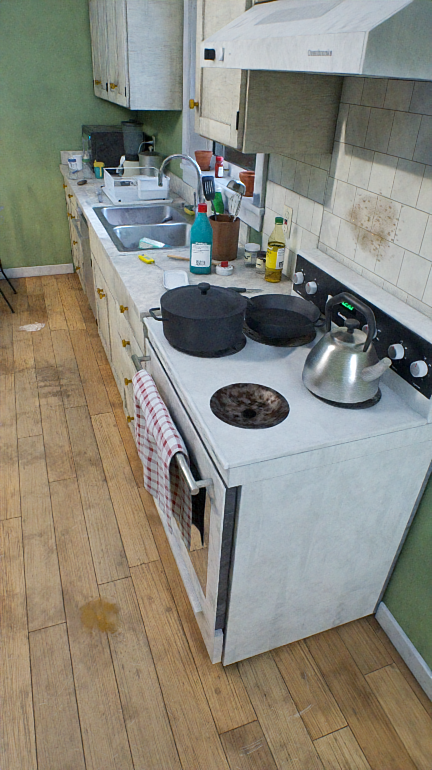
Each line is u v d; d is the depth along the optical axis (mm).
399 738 1412
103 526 2031
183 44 2638
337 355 1215
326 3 916
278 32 941
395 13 689
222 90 1527
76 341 3350
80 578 1820
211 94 1614
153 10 2563
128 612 1715
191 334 1399
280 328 1488
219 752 1366
